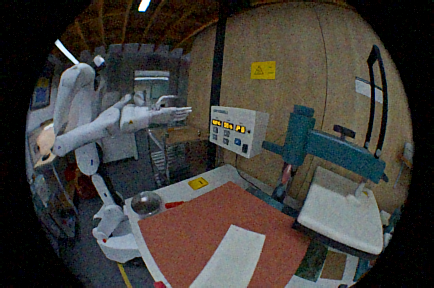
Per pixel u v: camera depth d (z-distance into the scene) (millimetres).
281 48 447
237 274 154
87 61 886
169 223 272
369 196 177
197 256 195
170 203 480
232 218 313
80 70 155
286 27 364
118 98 1734
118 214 552
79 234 437
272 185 682
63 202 501
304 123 292
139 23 867
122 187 1540
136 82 4275
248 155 415
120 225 711
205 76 940
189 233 254
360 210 148
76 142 229
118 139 2050
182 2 655
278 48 459
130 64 1663
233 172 826
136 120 358
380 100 130
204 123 1073
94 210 914
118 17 479
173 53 2182
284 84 510
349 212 164
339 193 248
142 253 249
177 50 2205
